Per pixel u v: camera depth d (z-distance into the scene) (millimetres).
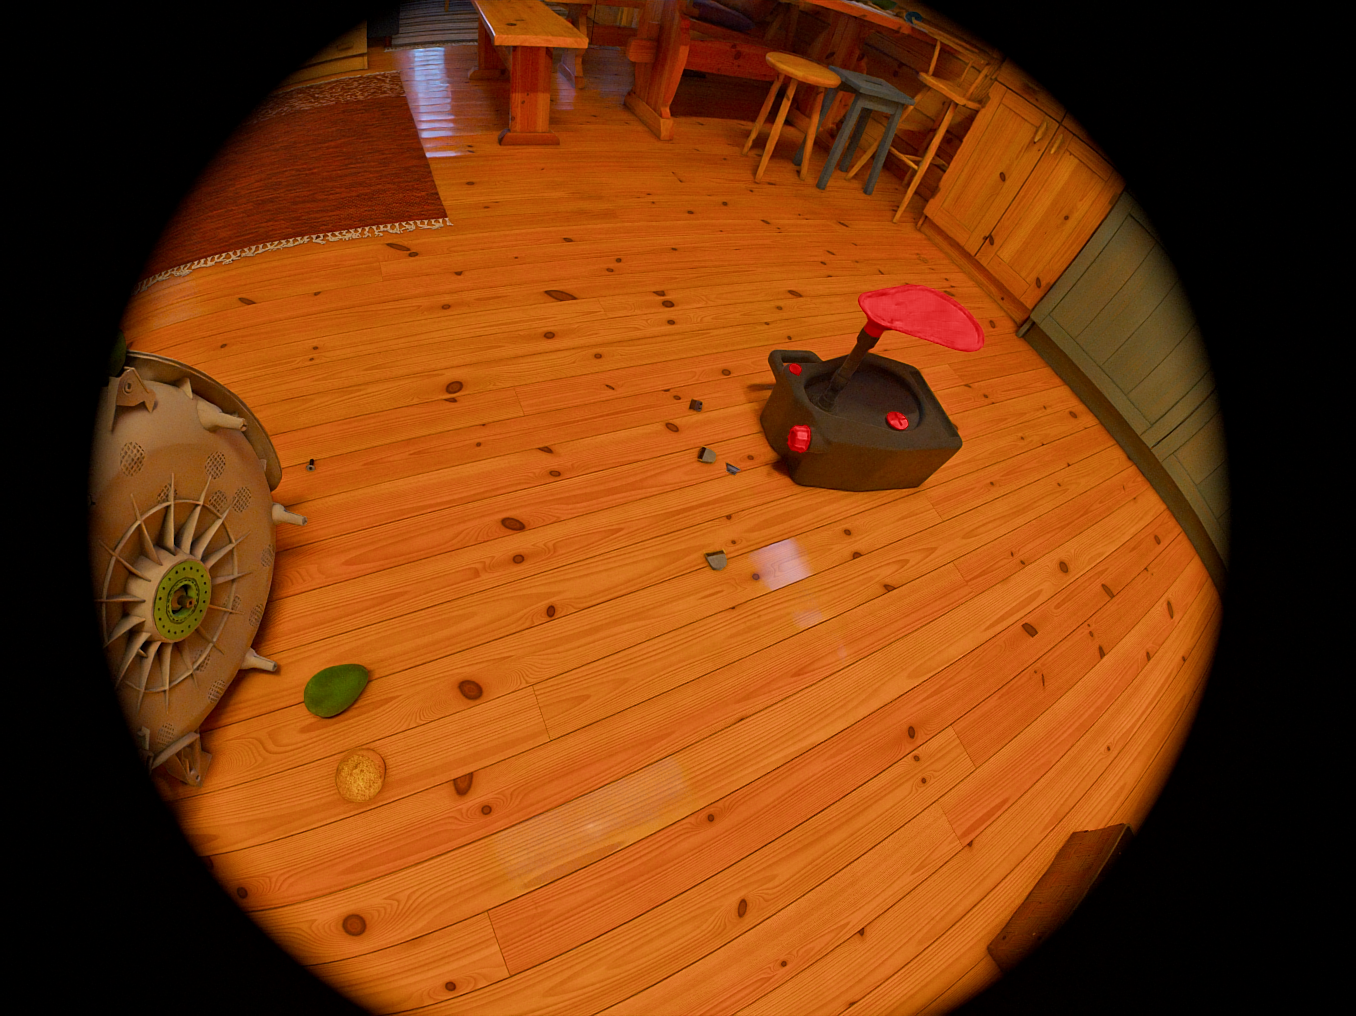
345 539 879
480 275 1341
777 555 1047
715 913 690
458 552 912
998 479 1326
